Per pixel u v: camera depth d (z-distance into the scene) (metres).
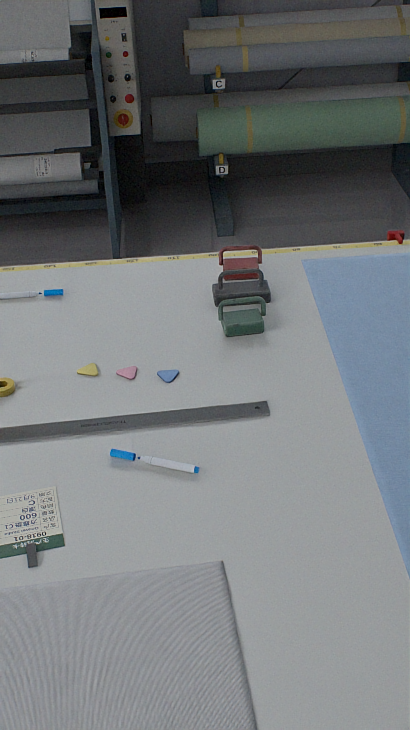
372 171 4.939
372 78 4.695
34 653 1.197
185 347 1.838
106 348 1.849
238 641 1.197
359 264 2.115
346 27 4.094
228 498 1.442
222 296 1.959
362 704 1.109
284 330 1.877
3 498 1.465
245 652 1.184
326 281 2.051
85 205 4.404
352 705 1.108
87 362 1.807
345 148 4.891
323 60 4.027
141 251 4.216
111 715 1.111
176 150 4.842
